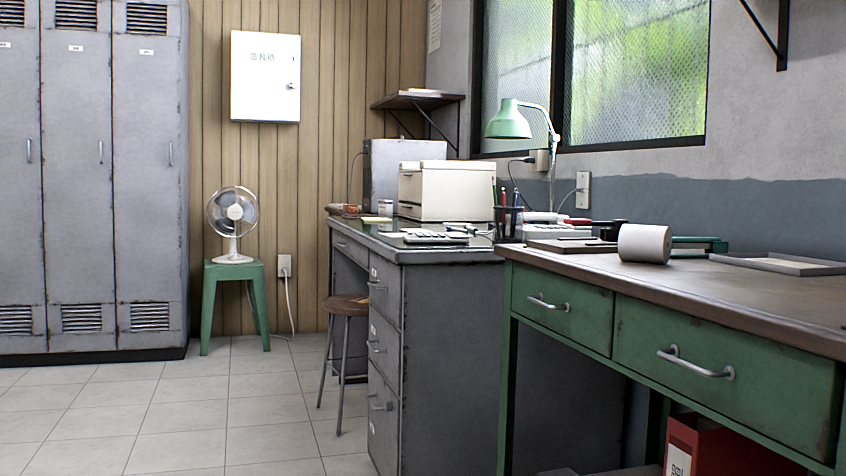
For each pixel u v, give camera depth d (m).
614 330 0.953
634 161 1.667
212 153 3.241
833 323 0.622
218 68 3.210
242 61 3.102
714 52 1.371
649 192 1.606
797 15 1.153
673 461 1.023
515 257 1.255
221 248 3.300
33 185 2.596
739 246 1.307
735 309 0.692
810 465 0.610
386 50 3.468
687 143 1.491
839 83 1.070
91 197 2.671
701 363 0.763
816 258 1.122
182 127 2.837
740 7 1.292
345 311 2.085
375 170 2.687
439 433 1.506
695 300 0.753
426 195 2.260
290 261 3.374
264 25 3.259
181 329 2.838
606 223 1.306
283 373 2.738
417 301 1.456
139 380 2.577
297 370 2.787
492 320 1.520
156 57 2.698
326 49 3.368
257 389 2.520
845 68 1.058
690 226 1.456
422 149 2.742
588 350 1.026
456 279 1.481
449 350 1.493
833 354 0.567
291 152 3.364
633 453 1.669
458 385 1.509
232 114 3.112
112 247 2.716
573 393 1.611
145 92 2.698
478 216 2.329
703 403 0.759
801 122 1.151
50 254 2.641
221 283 3.317
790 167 1.178
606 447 1.660
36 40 2.546
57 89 2.589
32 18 2.533
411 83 3.530
